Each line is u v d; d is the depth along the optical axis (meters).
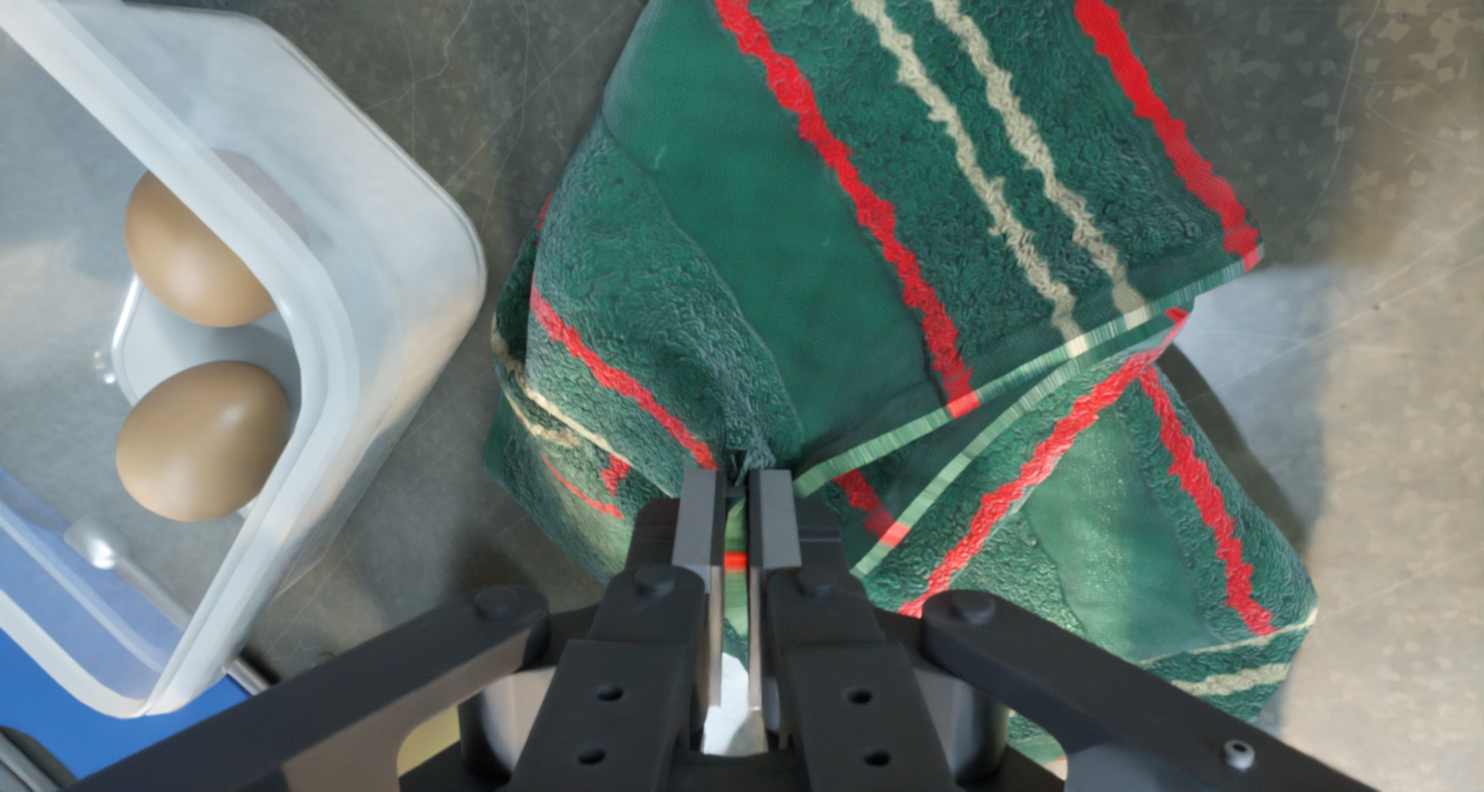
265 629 0.374
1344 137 0.179
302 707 0.100
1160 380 0.194
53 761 0.489
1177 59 0.184
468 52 0.243
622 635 0.113
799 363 0.183
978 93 0.174
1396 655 0.211
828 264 0.184
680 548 0.136
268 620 0.371
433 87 0.251
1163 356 0.206
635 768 0.084
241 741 0.095
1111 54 0.168
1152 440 0.193
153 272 0.250
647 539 0.148
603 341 0.177
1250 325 0.197
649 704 0.093
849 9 0.168
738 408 0.173
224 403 0.287
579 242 0.178
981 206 0.177
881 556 0.175
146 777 0.090
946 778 0.084
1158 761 0.095
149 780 0.089
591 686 0.095
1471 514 0.195
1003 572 0.222
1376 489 0.200
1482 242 0.177
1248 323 0.197
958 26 0.168
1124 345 0.163
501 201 0.256
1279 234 0.189
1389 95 0.174
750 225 0.184
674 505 0.159
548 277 0.181
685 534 0.140
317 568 0.347
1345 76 0.175
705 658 0.126
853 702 0.094
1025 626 0.116
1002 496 0.189
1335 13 0.172
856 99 0.177
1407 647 0.210
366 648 0.110
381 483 0.316
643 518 0.154
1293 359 0.196
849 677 0.097
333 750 0.096
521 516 0.297
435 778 0.119
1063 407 0.184
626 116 0.178
